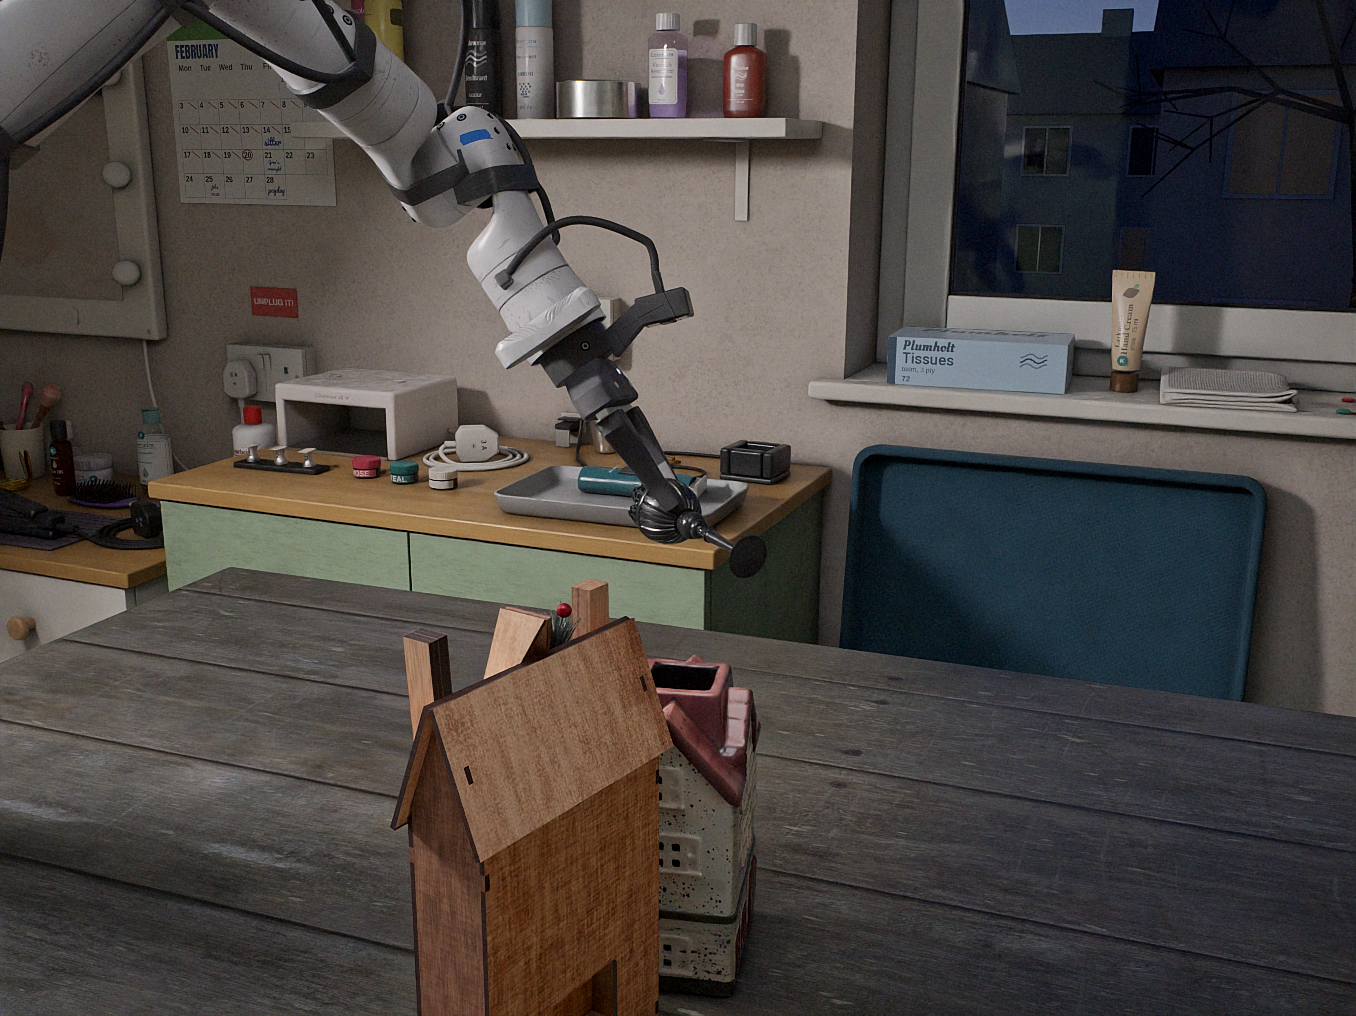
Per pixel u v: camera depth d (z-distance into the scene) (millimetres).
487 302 1977
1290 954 758
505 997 564
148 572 1813
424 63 1925
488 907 546
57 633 1863
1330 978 736
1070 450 1699
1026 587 1724
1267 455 1610
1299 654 1649
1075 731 1051
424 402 1892
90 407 2332
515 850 555
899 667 1181
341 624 1282
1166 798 942
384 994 718
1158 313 1754
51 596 1851
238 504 1674
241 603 1340
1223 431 1623
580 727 591
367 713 1078
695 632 1265
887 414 1781
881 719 1071
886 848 872
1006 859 859
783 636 1737
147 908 798
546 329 1044
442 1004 573
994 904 807
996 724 1063
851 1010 706
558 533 1503
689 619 1470
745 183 1778
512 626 583
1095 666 1700
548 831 572
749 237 1798
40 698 1105
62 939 766
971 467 1736
